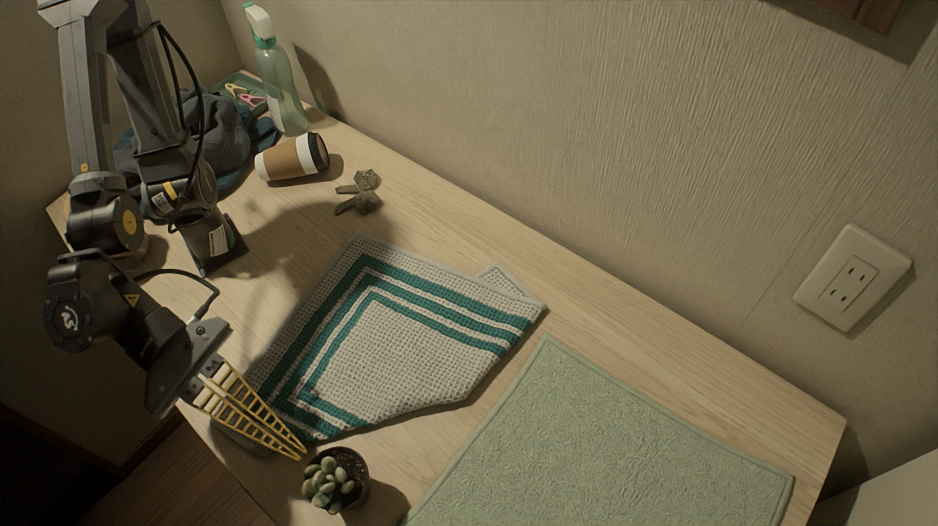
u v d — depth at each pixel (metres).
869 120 0.327
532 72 0.533
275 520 0.492
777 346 0.550
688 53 0.401
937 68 0.269
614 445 0.526
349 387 0.574
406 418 0.557
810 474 0.490
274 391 0.576
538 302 0.625
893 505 0.446
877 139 0.331
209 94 0.757
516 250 0.689
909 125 0.306
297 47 0.819
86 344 0.366
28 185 0.754
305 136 0.752
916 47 0.271
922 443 0.469
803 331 0.508
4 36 0.610
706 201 0.493
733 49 0.371
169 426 1.352
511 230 0.710
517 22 0.499
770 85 0.369
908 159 0.322
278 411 0.561
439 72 0.632
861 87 0.317
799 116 0.368
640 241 0.598
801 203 0.417
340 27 0.702
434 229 0.717
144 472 1.299
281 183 0.786
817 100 0.349
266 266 0.690
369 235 0.711
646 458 0.515
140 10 0.472
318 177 0.790
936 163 0.307
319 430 0.539
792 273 0.472
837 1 0.282
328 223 0.732
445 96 0.657
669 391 0.562
